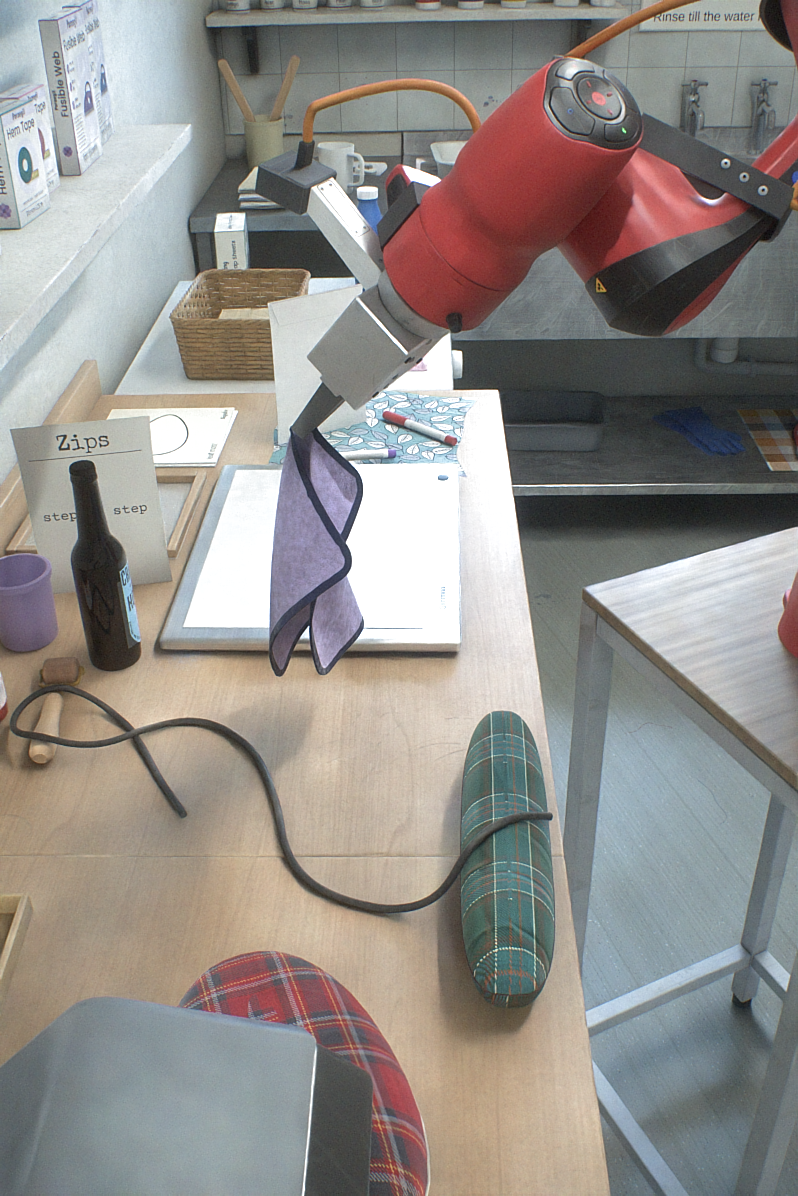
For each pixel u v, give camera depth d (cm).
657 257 75.8
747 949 179.1
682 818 223.2
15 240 112.9
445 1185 73.6
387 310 81.5
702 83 296.7
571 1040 82.6
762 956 178.1
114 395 184.9
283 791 105.5
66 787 106.5
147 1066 20.6
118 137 155.2
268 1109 20.4
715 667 115.2
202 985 74.8
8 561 125.6
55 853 99.4
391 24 295.1
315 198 81.7
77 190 129.9
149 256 226.2
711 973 175.8
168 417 175.5
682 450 314.2
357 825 101.6
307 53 299.2
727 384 346.4
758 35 294.5
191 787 106.2
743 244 76.9
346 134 310.7
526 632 126.2
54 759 109.9
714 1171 162.6
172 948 90.4
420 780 106.4
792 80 300.0
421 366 194.8
